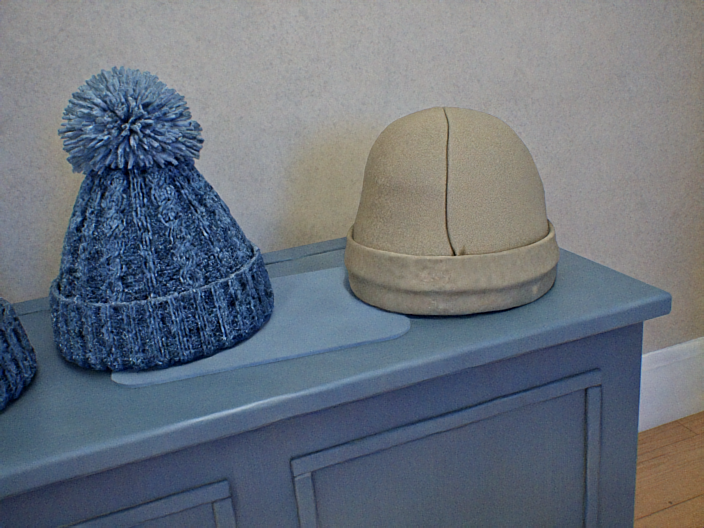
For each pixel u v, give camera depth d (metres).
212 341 0.566
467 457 0.610
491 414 0.599
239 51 0.787
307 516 0.562
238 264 0.602
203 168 0.811
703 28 1.003
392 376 0.529
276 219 0.860
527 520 0.659
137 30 0.744
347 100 0.848
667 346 1.166
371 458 0.574
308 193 0.865
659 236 1.089
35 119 0.734
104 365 0.556
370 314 0.621
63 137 0.582
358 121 0.860
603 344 0.628
